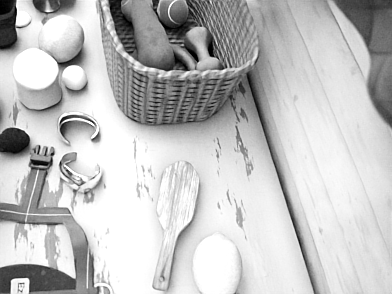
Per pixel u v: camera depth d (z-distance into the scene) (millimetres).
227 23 685
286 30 650
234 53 669
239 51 648
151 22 658
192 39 718
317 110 577
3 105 612
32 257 514
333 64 534
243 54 628
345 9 300
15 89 632
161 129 668
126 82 563
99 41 729
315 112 582
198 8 792
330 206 564
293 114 645
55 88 604
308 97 597
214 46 747
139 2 679
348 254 530
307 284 598
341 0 298
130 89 575
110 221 566
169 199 573
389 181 448
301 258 617
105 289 519
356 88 495
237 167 670
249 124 725
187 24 806
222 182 647
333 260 557
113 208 576
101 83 682
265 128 738
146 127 662
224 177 653
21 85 562
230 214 622
